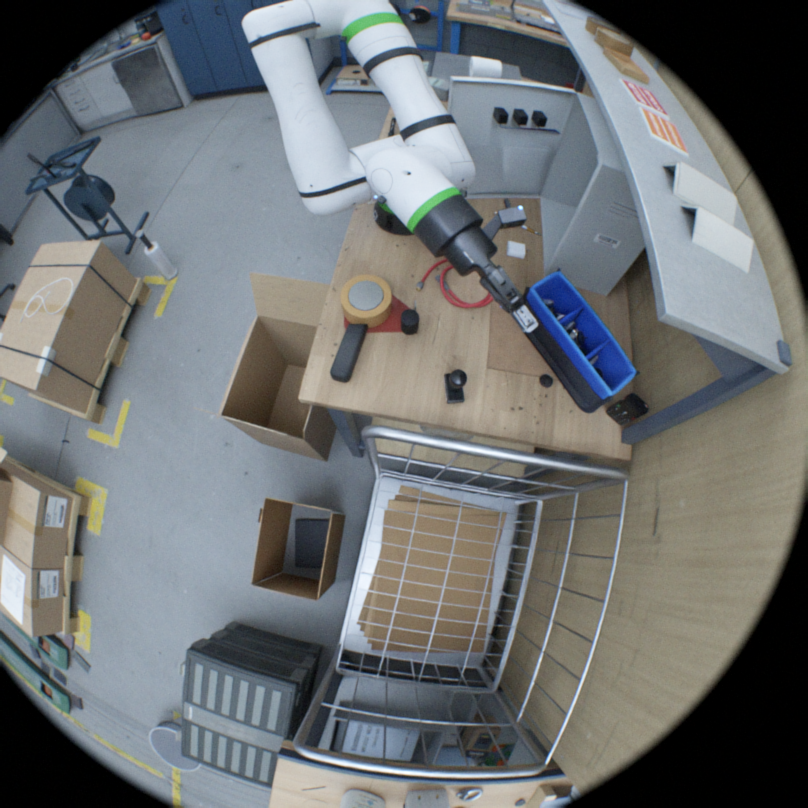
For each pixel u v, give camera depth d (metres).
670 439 0.650
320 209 0.786
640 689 0.455
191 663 1.054
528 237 0.950
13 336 1.419
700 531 0.480
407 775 0.581
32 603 1.191
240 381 1.401
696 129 0.440
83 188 1.653
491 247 0.560
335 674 1.225
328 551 1.292
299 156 0.690
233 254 2.066
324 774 0.606
